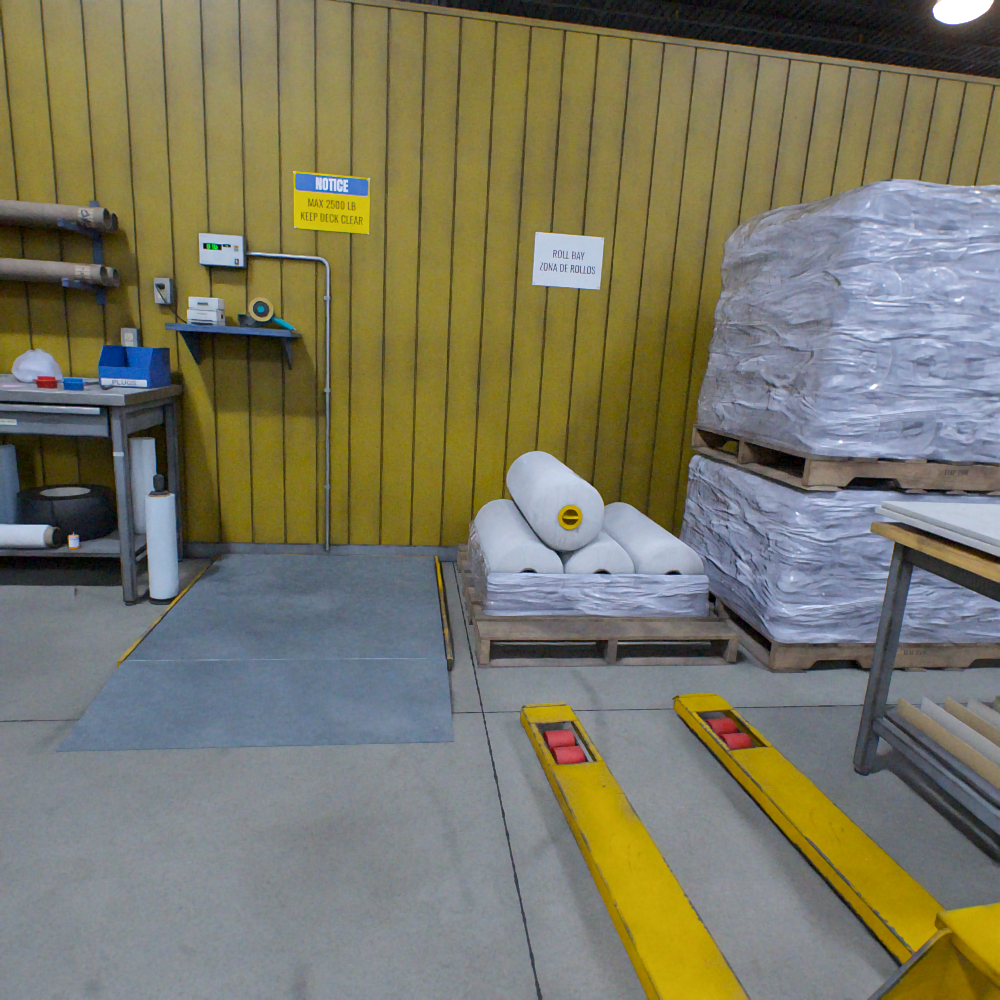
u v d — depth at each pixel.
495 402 3.545
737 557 2.947
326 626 2.650
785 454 2.902
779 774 1.812
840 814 1.663
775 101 3.391
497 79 3.202
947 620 2.619
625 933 1.297
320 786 1.771
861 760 1.948
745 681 2.499
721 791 1.846
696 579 2.743
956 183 3.608
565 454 3.668
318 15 3.046
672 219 3.454
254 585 3.045
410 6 3.083
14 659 2.348
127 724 1.975
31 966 1.228
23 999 1.167
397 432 3.512
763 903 1.469
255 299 3.160
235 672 2.262
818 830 1.600
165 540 2.843
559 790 1.703
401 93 3.161
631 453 3.707
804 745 2.096
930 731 1.799
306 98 3.114
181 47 3.004
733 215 3.491
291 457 3.470
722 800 1.808
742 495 2.892
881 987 0.903
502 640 2.733
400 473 3.563
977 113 3.539
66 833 1.555
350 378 3.429
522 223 3.362
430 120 3.203
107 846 1.523
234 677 2.235
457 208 3.306
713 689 2.424
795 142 3.449
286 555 3.495
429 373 3.467
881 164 3.532
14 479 3.156
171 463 3.329
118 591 3.014
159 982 1.211
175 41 2.996
